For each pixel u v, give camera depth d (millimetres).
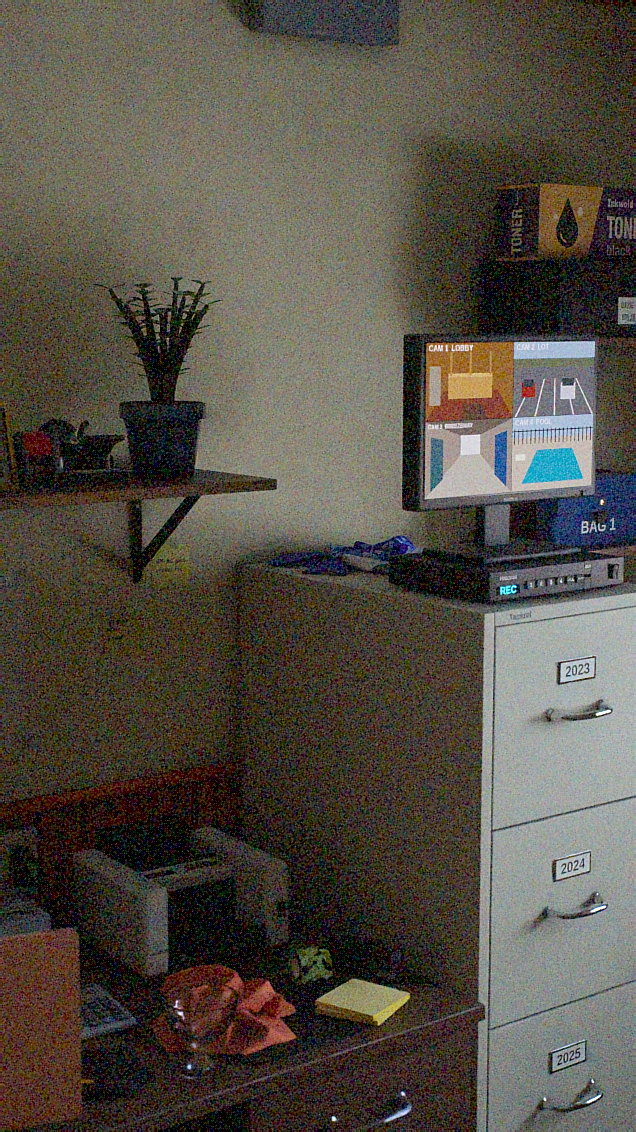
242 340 2989
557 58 3368
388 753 2747
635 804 2798
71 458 2691
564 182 3420
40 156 2711
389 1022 2486
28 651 2804
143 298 2642
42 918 2571
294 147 3008
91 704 2890
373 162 3119
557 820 2688
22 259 2713
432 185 3211
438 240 3237
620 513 3328
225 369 2975
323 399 3114
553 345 2773
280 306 3031
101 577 2872
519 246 3174
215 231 2928
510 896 2644
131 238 2829
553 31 3352
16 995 2136
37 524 2785
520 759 2621
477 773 2581
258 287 2997
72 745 2877
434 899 2688
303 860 2960
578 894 2739
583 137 3437
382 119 3120
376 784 2779
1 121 2663
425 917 2710
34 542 2786
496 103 3284
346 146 3077
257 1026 2412
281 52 2967
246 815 3089
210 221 2920
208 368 2953
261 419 3035
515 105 3315
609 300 3206
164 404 2678
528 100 3334
